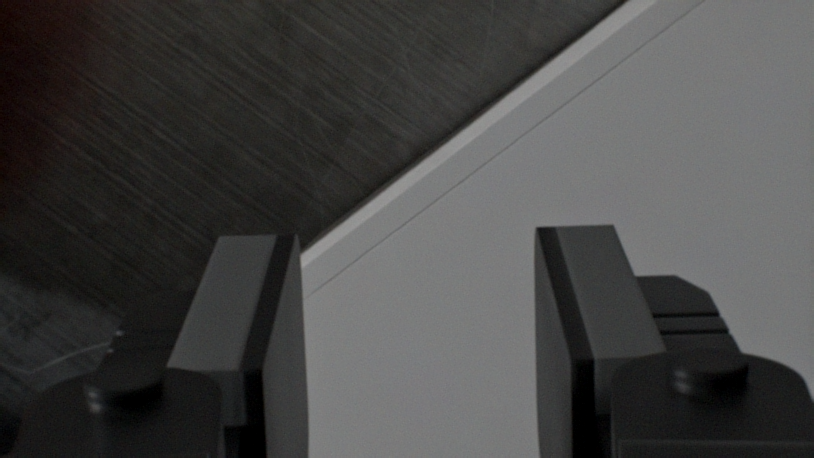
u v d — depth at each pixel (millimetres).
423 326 190
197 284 263
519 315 188
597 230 145
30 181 264
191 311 128
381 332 191
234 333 123
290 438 136
